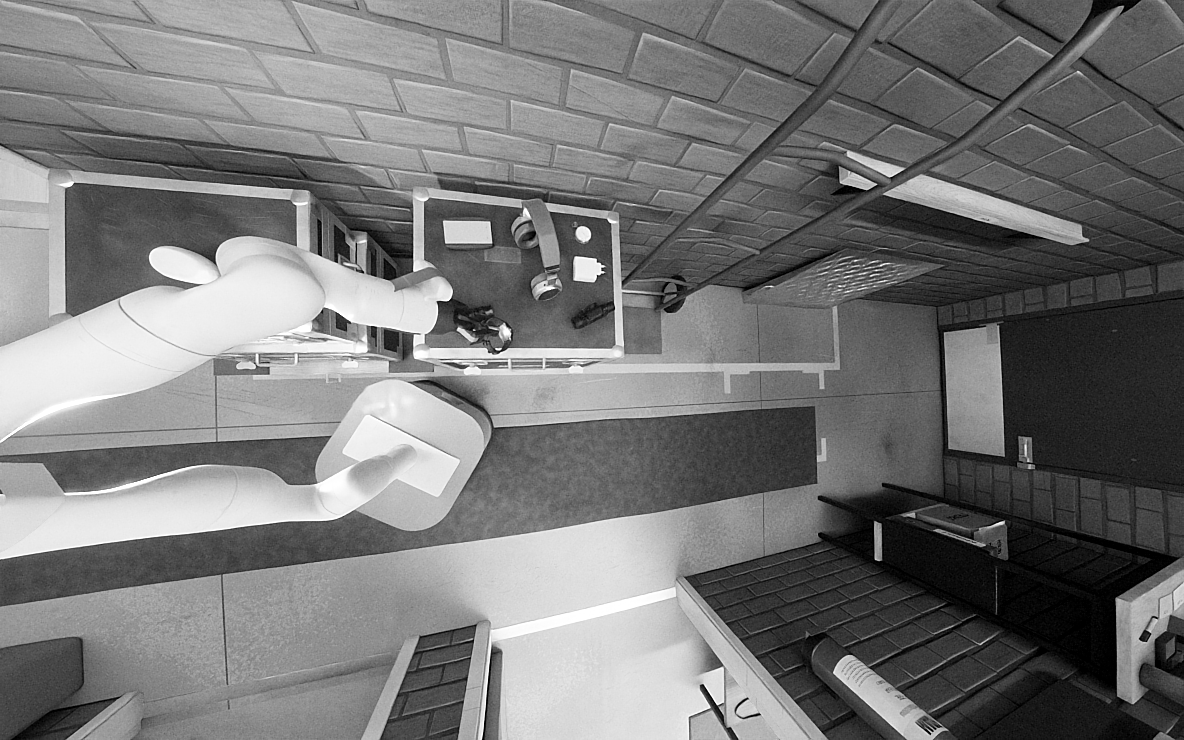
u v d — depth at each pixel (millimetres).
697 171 677
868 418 1787
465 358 654
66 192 456
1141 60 427
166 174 609
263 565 963
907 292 1661
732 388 1504
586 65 439
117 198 474
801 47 414
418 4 356
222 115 487
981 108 512
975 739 699
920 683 851
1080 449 1473
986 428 1795
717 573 1425
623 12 373
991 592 1031
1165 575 847
